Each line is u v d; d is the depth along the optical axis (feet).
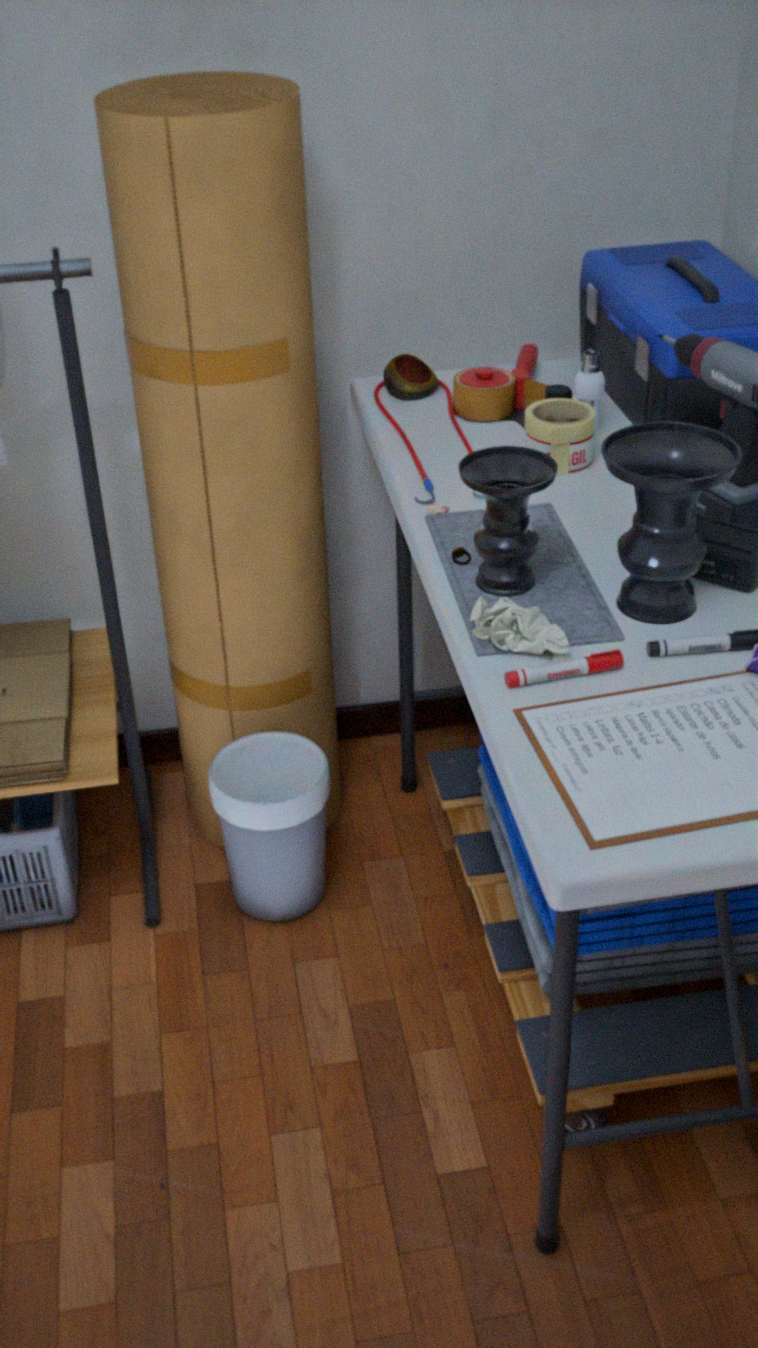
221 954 7.269
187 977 7.143
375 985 7.058
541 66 6.780
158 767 8.595
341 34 6.553
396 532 7.372
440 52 6.669
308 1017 6.897
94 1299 5.692
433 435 6.681
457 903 7.527
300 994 7.023
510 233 7.208
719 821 4.285
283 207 6.084
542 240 7.257
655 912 6.028
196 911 7.539
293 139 6.022
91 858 7.920
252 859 7.186
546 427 6.177
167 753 8.593
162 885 7.717
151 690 8.380
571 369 7.300
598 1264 5.751
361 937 7.339
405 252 7.172
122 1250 5.871
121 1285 5.739
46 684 7.272
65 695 7.188
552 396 6.621
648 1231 5.868
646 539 5.104
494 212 7.135
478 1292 5.665
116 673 7.276
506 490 5.076
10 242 6.823
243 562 6.866
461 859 7.061
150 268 6.115
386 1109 6.425
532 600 5.380
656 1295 5.630
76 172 6.696
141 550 7.857
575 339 7.590
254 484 6.653
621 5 6.687
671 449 5.163
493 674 4.998
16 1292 5.728
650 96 6.944
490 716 4.801
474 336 7.485
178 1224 5.965
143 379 6.501
